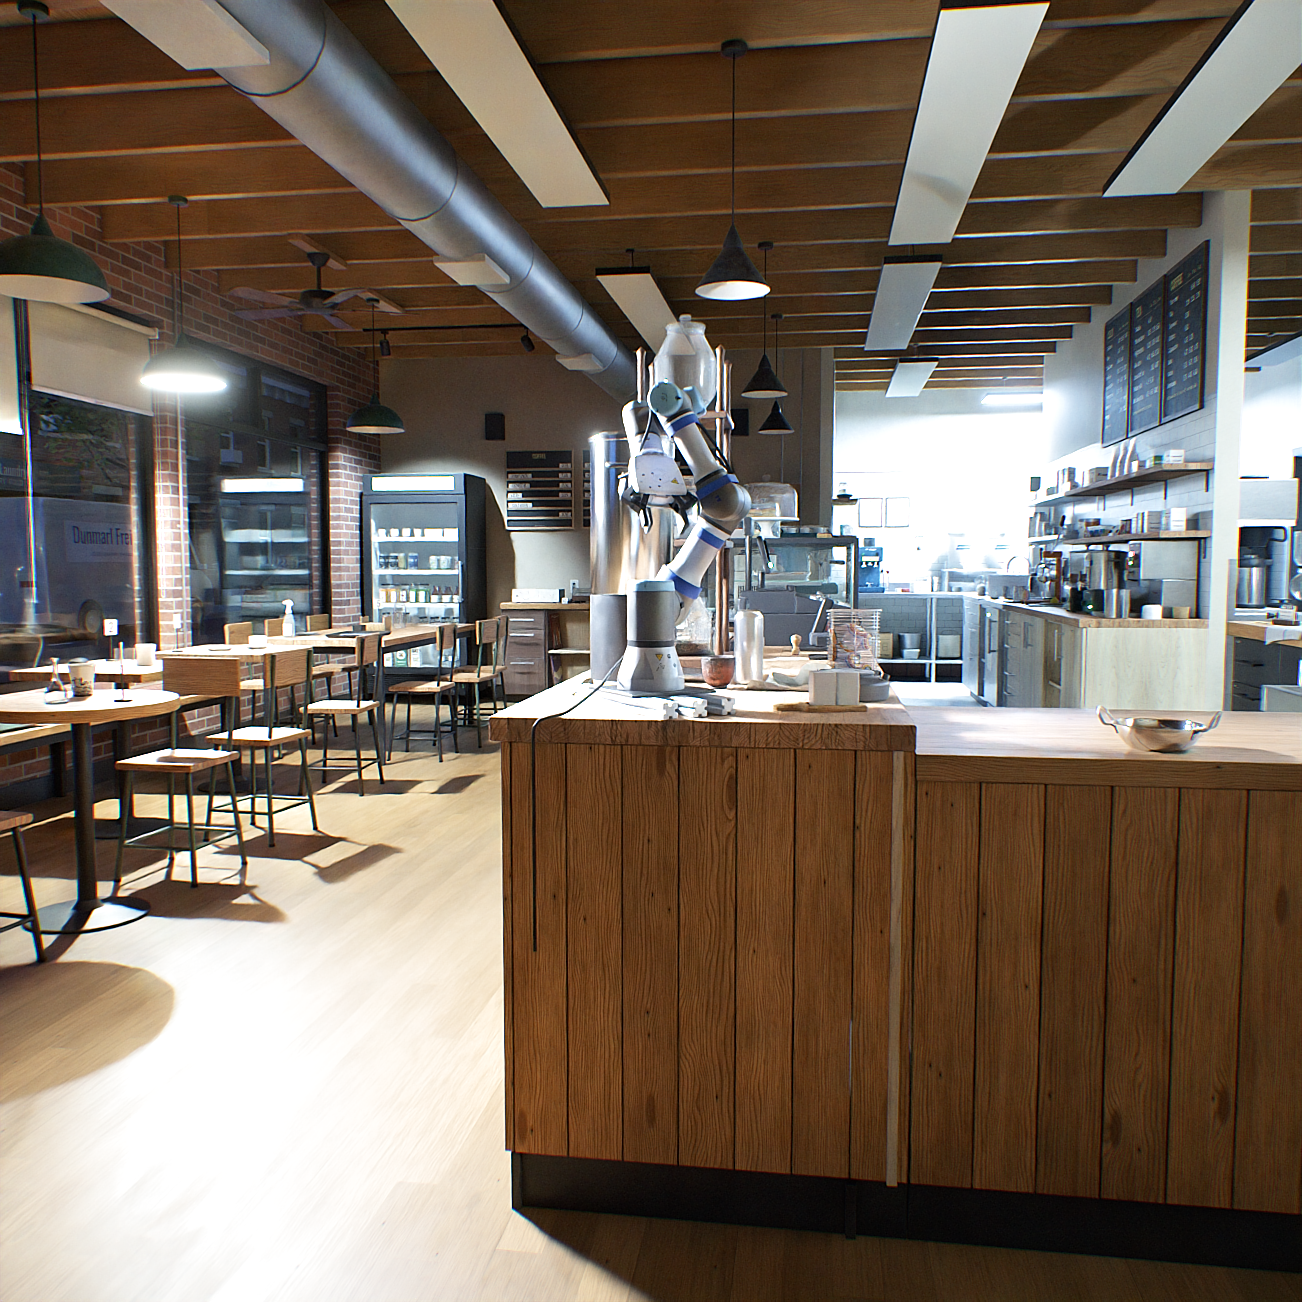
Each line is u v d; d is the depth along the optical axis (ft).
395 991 10.410
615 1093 6.743
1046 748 6.511
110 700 12.411
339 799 18.917
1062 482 27.410
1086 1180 6.365
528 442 32.683
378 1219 6.786
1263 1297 6.059
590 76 14.862
